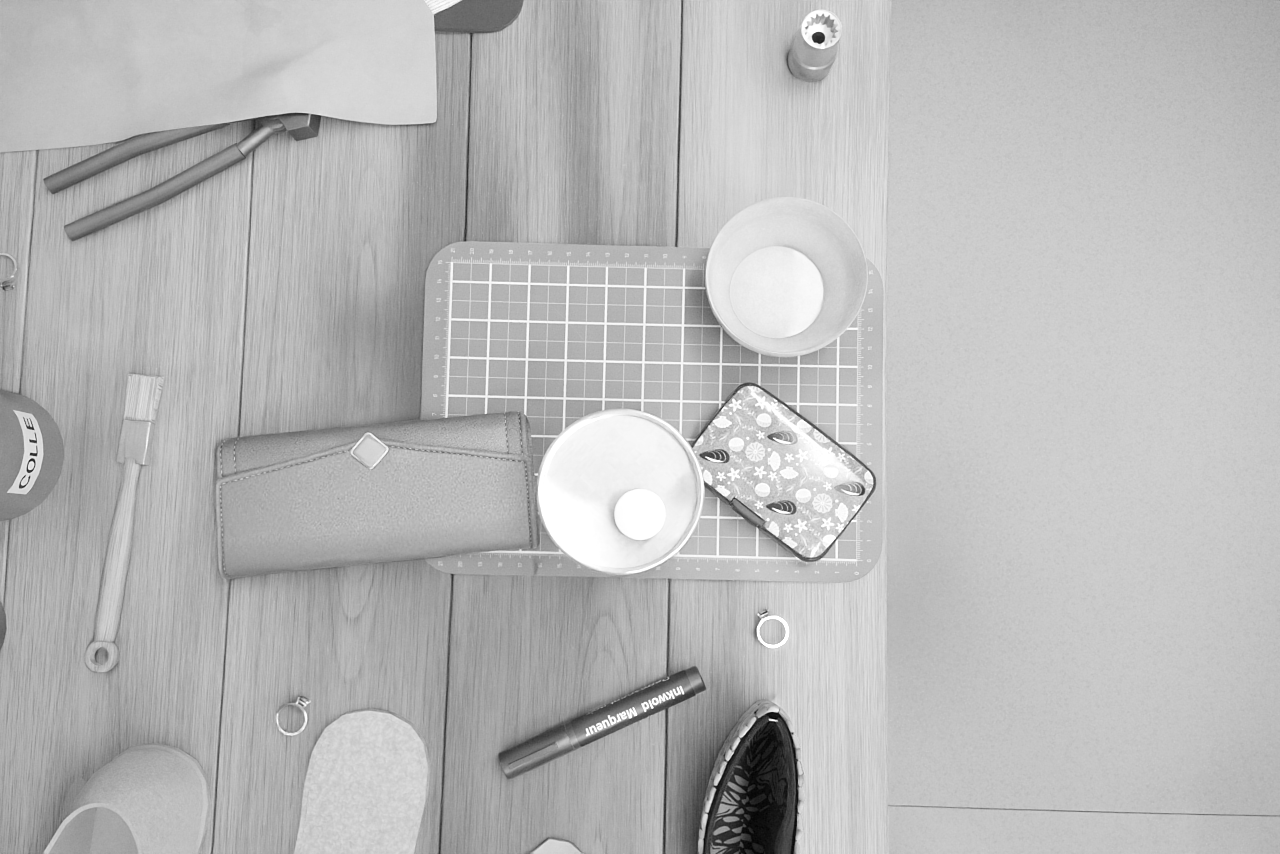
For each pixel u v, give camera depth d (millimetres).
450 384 741
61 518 735
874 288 750
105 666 712
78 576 731
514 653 729
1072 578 1633
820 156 762
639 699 711
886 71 768
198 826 709
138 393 735
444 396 740
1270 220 1686
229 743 722
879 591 735
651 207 758
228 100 747
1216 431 1656
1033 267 1676
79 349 745
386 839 708
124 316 747
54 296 748
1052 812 1602
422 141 761
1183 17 1715
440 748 723
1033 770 1607
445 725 729
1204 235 1683
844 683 729
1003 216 1683
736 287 745
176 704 724
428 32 762
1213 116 1700
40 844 715
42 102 759
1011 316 1669
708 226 757
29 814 717
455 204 757
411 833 709
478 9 764
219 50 760
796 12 771
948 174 1689
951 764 1607
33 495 719
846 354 745
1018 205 1685
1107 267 1677
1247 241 1683
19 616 728
